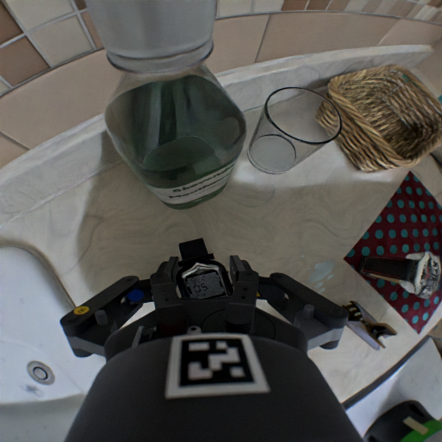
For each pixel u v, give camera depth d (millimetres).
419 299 229
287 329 77
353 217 244
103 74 127
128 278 121
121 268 211
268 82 214
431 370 246
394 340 215
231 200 236
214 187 171
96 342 72
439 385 239
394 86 260
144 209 226
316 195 246
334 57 215
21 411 222
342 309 87
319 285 223
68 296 197
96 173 226
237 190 238
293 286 114
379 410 226
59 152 162
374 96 287
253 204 237
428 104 235
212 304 99
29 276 179
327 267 228
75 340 73
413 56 276
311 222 238
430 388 237
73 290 201
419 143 240
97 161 209
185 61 55
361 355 208
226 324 75
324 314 85
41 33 73
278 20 139
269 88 228
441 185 272
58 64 100
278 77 211
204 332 77
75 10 72
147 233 221
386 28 188
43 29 72
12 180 154
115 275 209
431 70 320
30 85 101
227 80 188
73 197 221
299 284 116
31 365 261
